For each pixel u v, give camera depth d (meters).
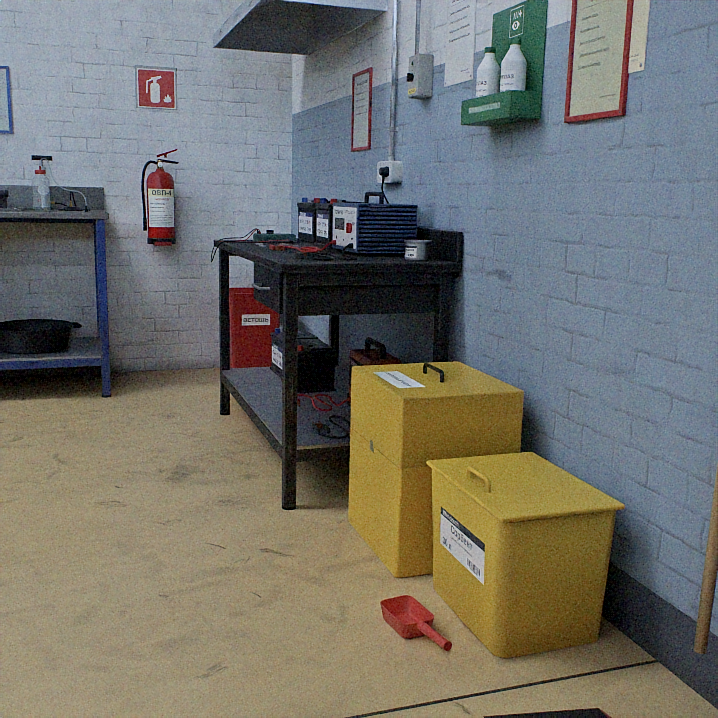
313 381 3.400
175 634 1.927
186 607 2.053
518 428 2.264
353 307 2.678
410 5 3.042
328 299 2.646
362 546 2.434
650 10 1.797
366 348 3.152
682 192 1.725
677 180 1.738
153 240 4.460
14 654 1.829
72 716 1.619
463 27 2.637
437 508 2.103
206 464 3.135
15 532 2.476
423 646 1.900
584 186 2.054
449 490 2.023
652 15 1.791
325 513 2.680
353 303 2.676
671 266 1.766
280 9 4.251
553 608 1.864
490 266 2.537
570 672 1.809
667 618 1.824
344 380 3.640
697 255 1.691
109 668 1.784
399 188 3.217
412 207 2.930
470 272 2.667
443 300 2.736
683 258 1.730
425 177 2.976
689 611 1.756
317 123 4.245
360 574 2.254
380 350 2.996
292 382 2.623
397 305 2.726
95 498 2.764
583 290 2.076
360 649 1.881
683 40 1.704
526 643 1.862
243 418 3.786
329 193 4.096
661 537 1.832
